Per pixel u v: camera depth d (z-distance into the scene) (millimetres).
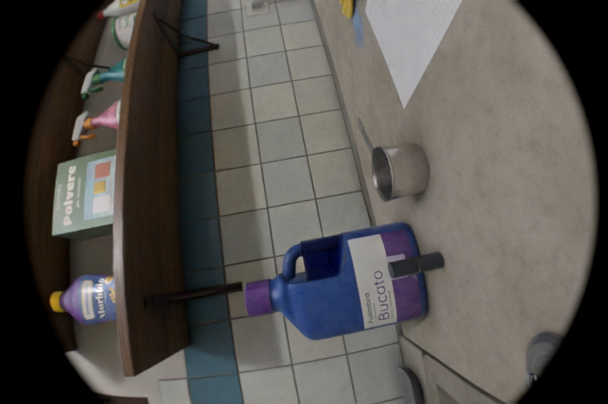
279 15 841
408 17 281
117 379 547
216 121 728
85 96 624
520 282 191
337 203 659
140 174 505
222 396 540
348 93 630
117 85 782
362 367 556
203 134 717
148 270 474
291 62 782
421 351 445
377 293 376
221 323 585
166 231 572
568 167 134
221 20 841
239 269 618
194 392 542
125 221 433
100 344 570
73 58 667
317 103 740
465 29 197
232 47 804
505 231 203
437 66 253
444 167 282
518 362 195
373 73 437
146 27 591
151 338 432
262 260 623
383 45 370
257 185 675
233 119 729
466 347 286
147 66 586
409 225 411
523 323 190
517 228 189
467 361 286
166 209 591
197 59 794
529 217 175
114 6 705
